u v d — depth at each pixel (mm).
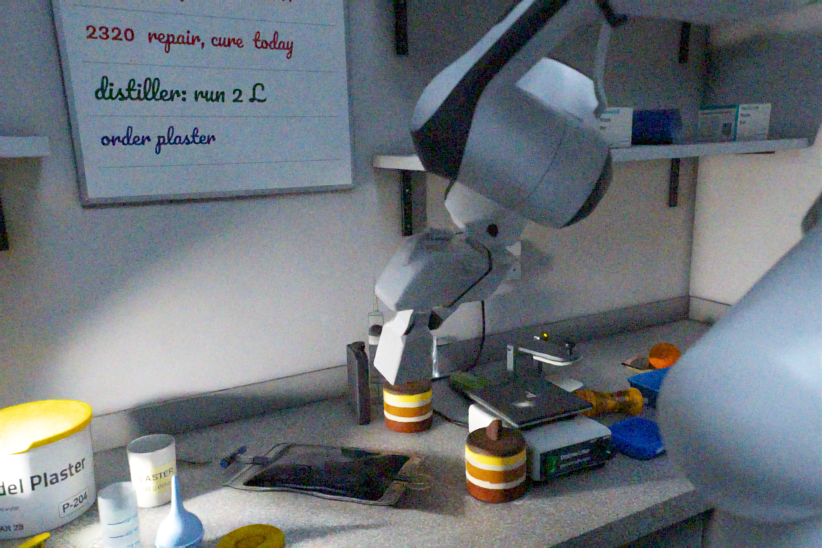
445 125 540
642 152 1247
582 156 564
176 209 1124
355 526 887
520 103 554
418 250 657
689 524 1105
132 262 1105
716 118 1495
